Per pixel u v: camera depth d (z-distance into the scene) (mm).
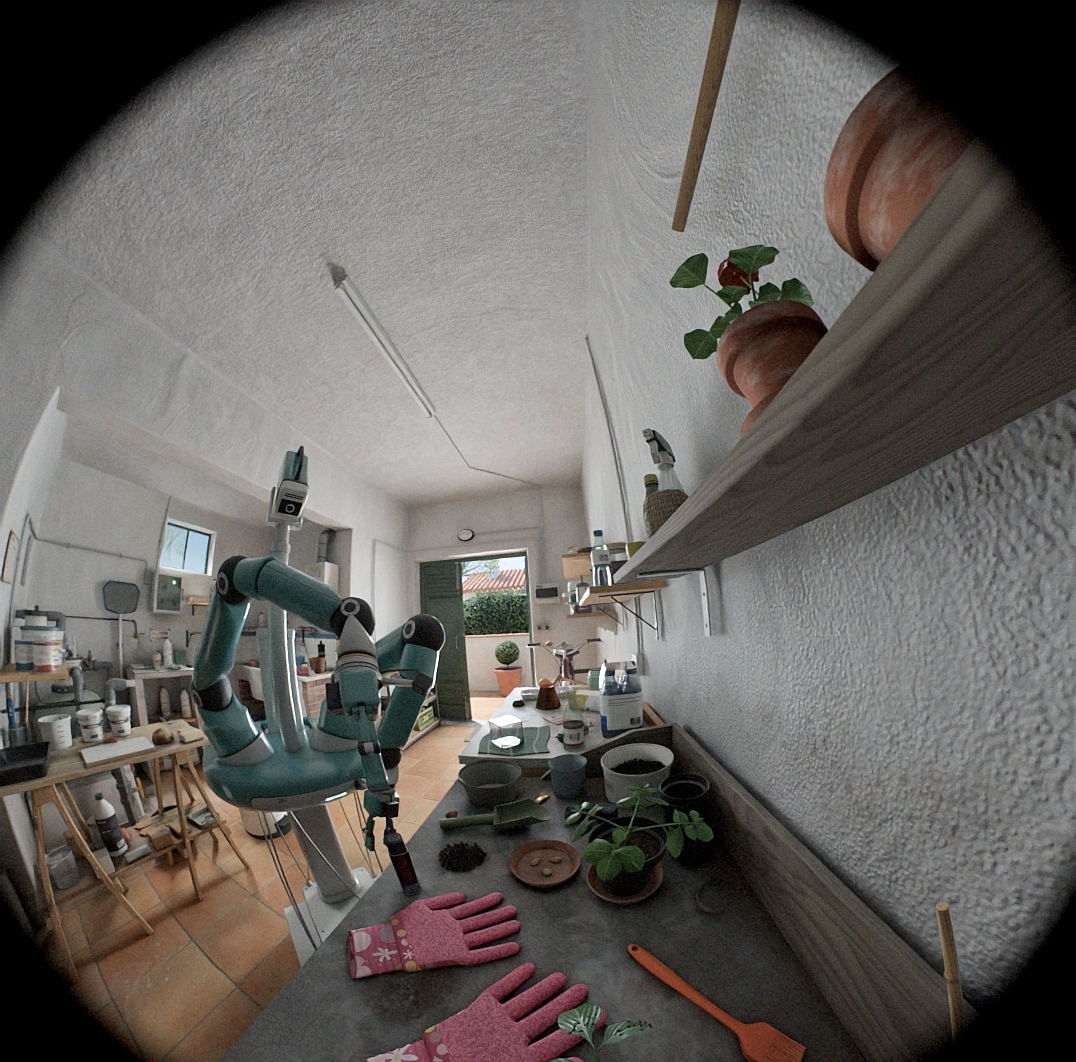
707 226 188
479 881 292
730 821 292
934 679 76
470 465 2901
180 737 521
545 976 127
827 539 205
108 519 690
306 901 423
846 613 180
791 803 209
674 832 243
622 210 377
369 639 360
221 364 823
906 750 86
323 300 799
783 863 153
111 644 688
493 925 205
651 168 193
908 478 97
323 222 426
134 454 687
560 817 478
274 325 798
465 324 1223
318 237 479
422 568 3863
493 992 102
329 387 1425
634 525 1117
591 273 890
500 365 1595
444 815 479
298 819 529
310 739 584
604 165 313
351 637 341
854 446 84
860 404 57
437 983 108
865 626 154
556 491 3620
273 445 1497
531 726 981
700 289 287
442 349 1385
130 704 739
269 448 1463
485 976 125
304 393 1386
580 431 2424
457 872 309
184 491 1322
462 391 1805
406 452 2471
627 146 192
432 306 1056
